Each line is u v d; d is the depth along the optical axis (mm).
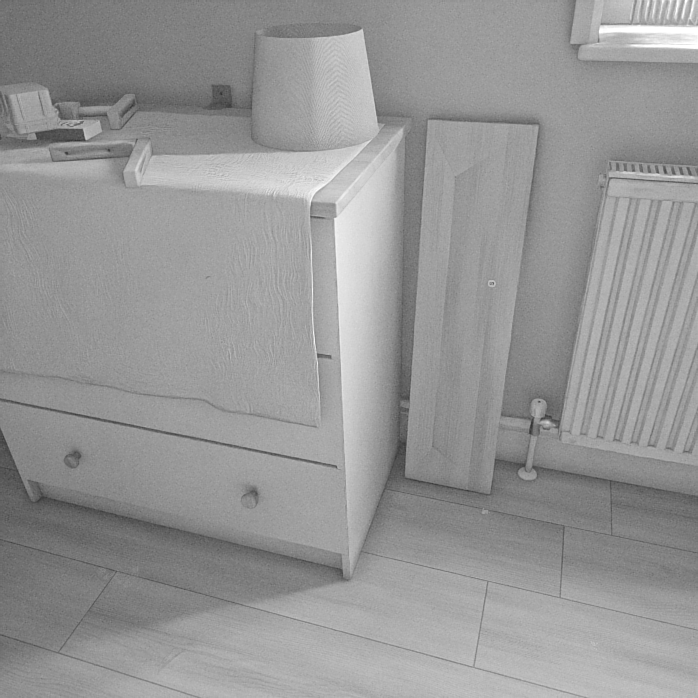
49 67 1419
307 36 1133
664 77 1084
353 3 1167
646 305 1205
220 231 931
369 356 1207
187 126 1196
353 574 1334
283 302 970
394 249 1278
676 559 1340
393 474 1567
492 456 1457
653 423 1331
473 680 1143
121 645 1218
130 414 1252
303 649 1201
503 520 1439
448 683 1140
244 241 929
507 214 1242
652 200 1108
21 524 1472
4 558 1394
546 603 1265
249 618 1257
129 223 976
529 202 1261
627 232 1151
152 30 1305
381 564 1352
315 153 1037
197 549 1398
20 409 1350
